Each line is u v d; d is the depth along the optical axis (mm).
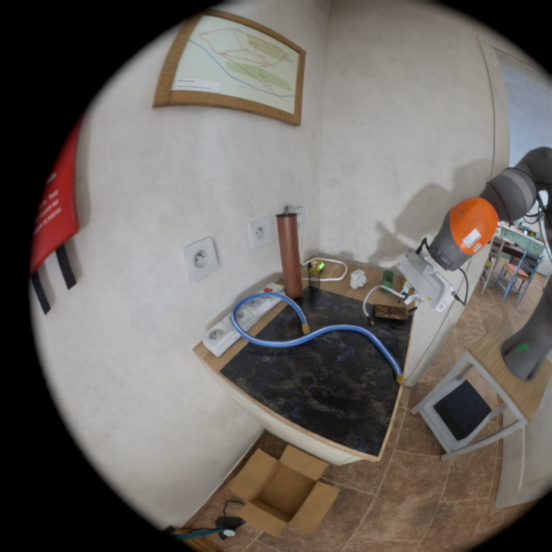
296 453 605
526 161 244
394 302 561
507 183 264
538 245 2864
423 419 876
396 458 679
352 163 624
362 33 229
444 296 359
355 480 582
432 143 460
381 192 639
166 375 283
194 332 362
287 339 421
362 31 220
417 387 1091
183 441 297
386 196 639
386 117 472
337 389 317
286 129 434
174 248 278
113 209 132
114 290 165
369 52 303
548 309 338
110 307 158
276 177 486
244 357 363
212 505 286
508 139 292
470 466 495
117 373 158
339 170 659
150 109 97
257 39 131
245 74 204
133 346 206
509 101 497
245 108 265
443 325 776
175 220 262
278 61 239
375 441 226
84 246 91
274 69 252
